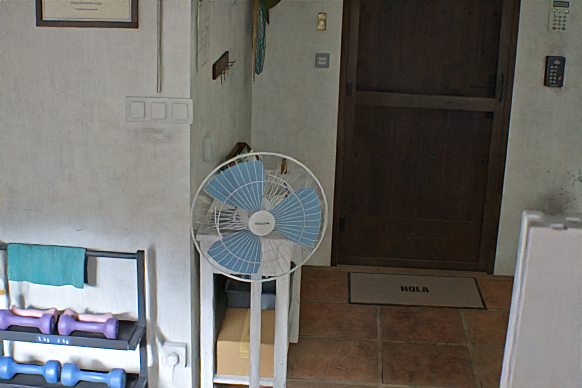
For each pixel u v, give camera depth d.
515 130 4.708
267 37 4.665
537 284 0.633
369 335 4.216
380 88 4.805
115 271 3.159
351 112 4.754
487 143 4.848
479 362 3.979
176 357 3.171
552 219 0.643
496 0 4.613
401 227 4.934
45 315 2.991
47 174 3.069
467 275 4.950
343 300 4.591
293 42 4.662
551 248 0.624
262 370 3.357
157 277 3.153
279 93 4.750
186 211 3.069
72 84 2.965
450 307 4.528
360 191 4.891
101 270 3.163
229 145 3.988
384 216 5.020
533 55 4.581
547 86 4.623
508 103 4.669
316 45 4.657
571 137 4.694
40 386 3.055
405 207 4.995
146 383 3.174
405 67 4.670
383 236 4.958
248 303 3.669
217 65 3.408
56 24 2.891
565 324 0.641
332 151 4.823
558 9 4.473
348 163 4.840
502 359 4.010
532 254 0.626
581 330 0.641
